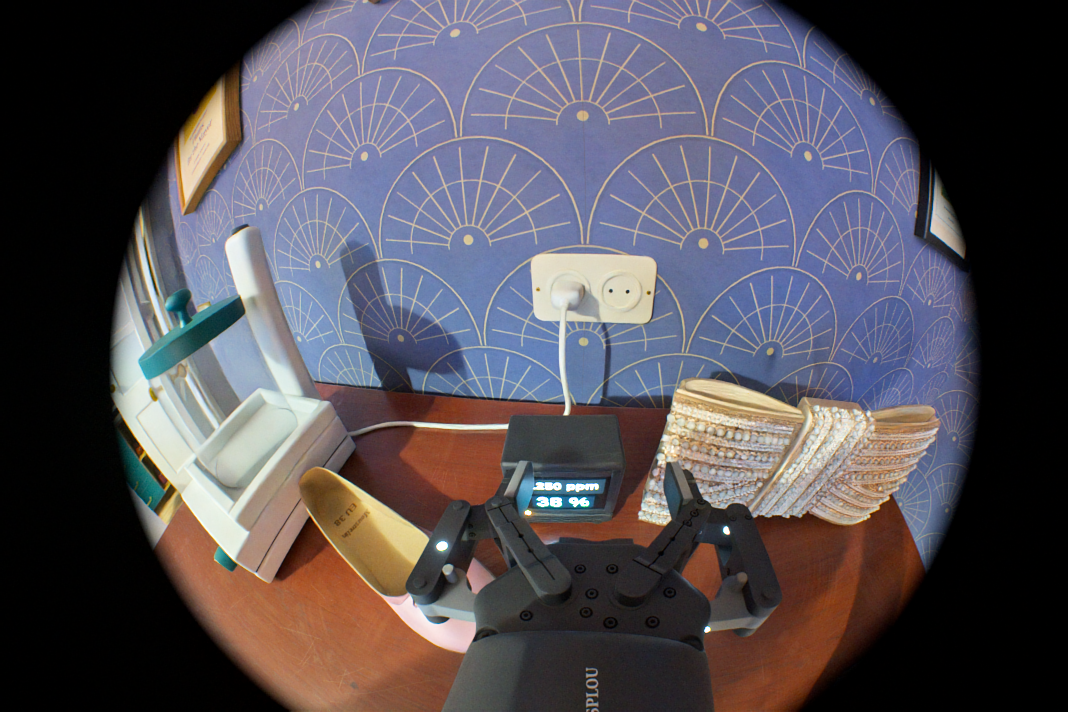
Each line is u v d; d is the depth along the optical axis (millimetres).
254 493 160
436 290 351
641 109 208
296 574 168
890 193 159
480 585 173
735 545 88
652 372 374
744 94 170
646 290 310
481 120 232
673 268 297
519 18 156
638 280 306
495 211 289
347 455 297
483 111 226
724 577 89
